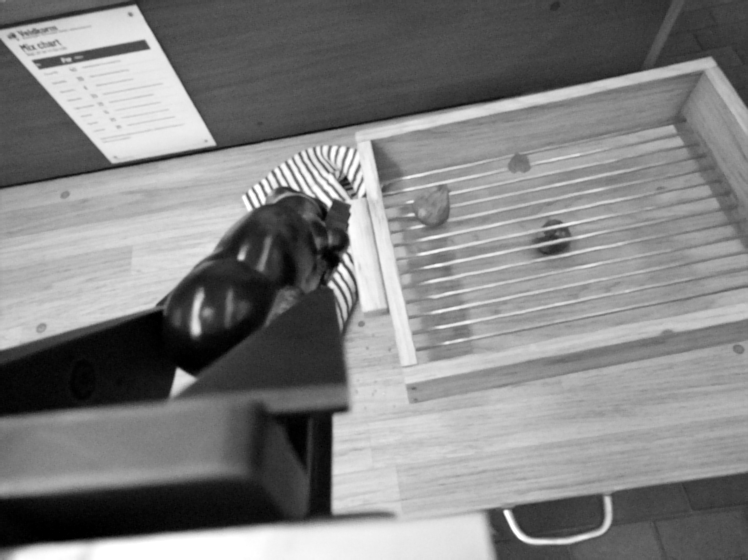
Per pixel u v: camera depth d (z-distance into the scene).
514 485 0.478
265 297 0.131
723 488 1.242
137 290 0.621
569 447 0.487
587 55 0.645
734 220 0.477
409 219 0.621
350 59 0.603
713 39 1.875
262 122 0.674
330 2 0.537
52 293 0.633
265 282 0.135
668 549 1.199
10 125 0.627
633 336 0.387
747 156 0.460
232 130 0.680
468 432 0.504
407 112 0.691
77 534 0.051
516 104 0.501
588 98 0.503
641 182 0.508
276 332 0.083
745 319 0.385
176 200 0.676
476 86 0.666
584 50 0.637
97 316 0.611
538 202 0.511
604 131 0.552
